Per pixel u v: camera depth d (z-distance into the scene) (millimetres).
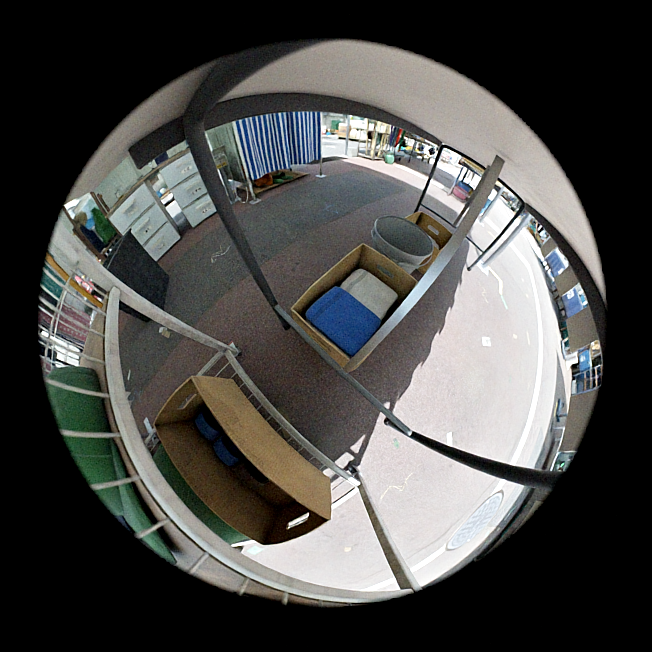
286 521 194
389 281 634
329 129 4485
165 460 200
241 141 543
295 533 137
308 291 499
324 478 312
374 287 619
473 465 105
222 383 361
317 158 1087
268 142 685
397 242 725
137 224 500
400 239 702
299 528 153
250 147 618
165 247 864
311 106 97
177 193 632
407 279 548
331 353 514
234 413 296
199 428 320
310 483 251
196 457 250
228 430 229
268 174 1075
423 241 598
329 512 175
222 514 137
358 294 606
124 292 121
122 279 347
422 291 239
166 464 193
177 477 182
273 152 799
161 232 744
